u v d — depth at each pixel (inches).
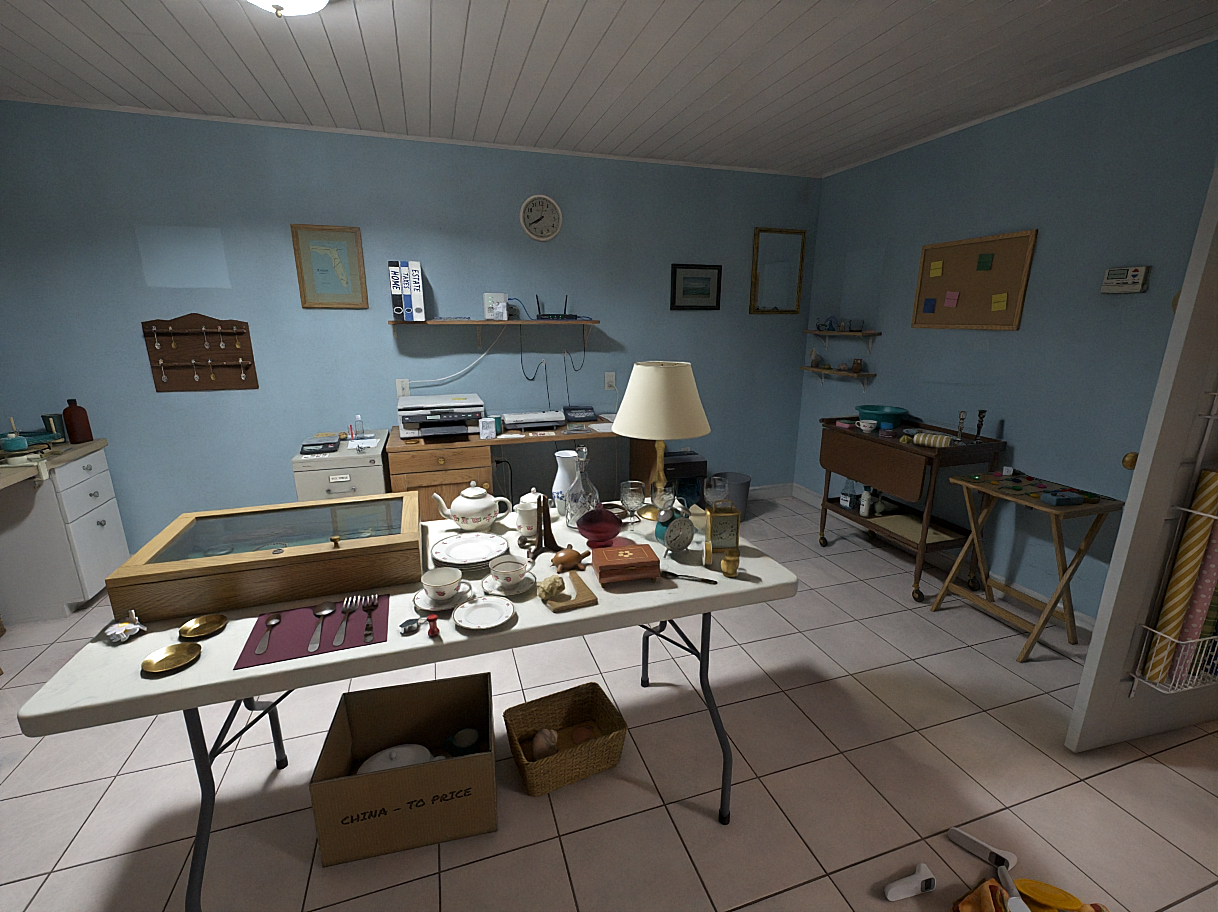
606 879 53.43
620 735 65.00
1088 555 92.02
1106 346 87.26
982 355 106.77
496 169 120.12
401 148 113.59
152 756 68.37
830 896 51.94
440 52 77.51
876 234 129.19
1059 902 49.42
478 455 110.63
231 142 104.72
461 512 61.36
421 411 110.61
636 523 66.32
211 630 43.64
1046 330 95.46
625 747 69.65
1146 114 80.47
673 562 55.85
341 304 116.39
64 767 66.79
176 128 101.74
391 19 69.00
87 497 101.91
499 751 68.99
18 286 100.26
